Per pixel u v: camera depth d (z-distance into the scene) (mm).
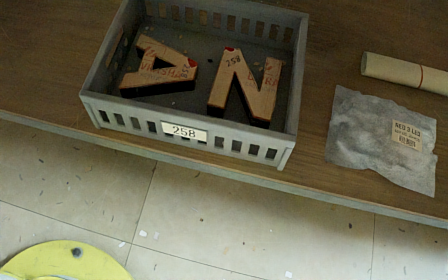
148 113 616
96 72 644
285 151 622
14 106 742
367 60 771
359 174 695
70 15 862
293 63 786
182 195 888
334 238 849
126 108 618
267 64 750
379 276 808
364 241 846
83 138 754
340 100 769
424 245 841
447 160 713
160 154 720
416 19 897
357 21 880
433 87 761
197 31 836
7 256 803
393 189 682
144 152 733
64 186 887
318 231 856
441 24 895
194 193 891
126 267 807
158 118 632
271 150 707
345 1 912
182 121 612
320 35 852
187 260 819
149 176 907
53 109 741
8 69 786
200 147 694
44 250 770
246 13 753
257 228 857
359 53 833
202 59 801
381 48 843
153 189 892
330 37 851
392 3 920
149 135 701
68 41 824
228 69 741
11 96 753
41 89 763
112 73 736
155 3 785
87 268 758
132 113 638
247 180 724
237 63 748
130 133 714
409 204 669
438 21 900
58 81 773
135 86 718
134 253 822
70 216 854
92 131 720
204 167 721
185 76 730
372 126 702
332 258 827
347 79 796
